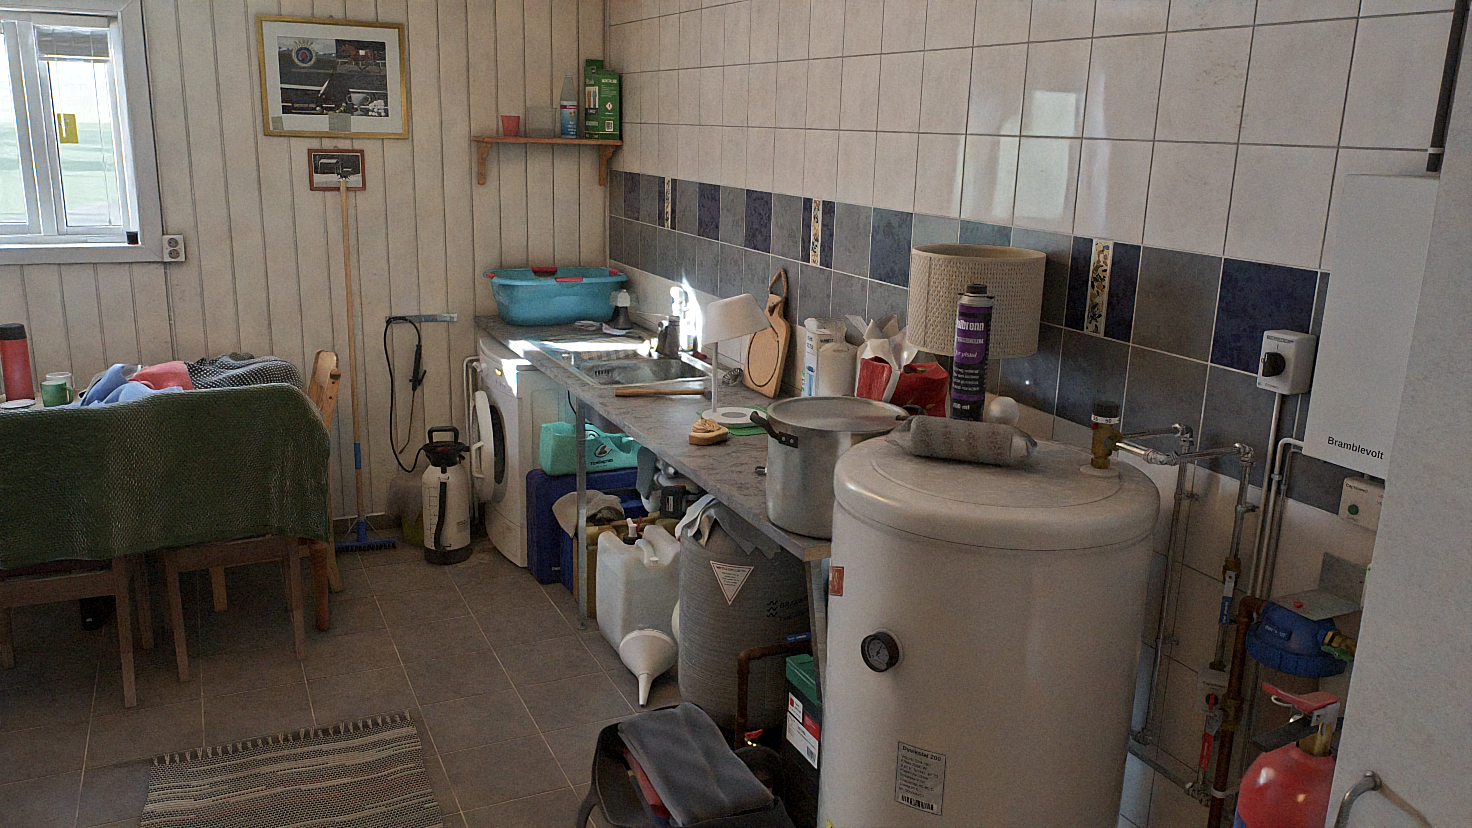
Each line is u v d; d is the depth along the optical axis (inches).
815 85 131.20
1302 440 76.62
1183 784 86.93
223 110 169.61
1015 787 75.39
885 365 101.70
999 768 75.04
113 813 114.64
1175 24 83.45
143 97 164.25
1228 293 81.13
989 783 75.37
